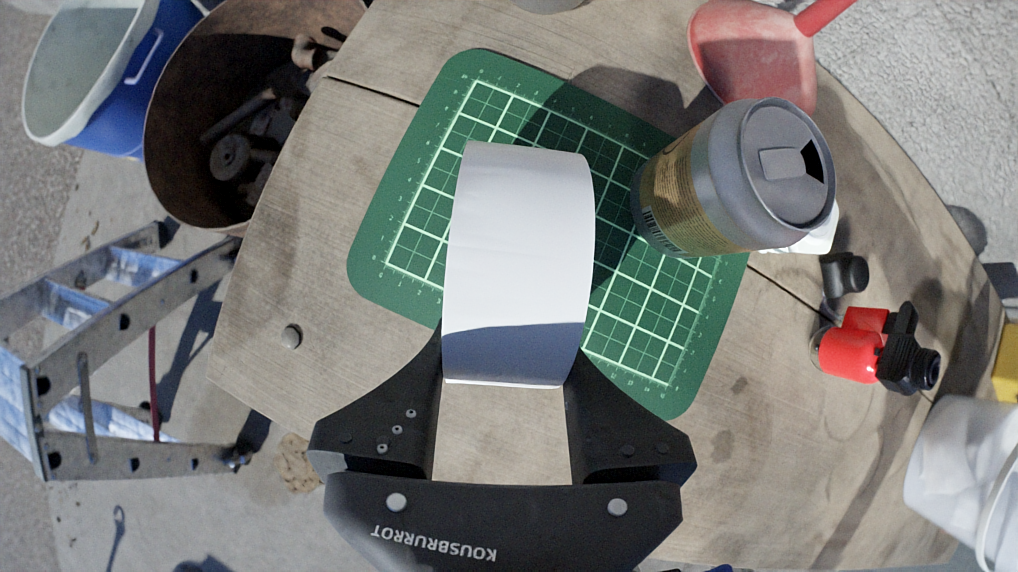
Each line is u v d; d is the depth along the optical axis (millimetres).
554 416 250
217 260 865
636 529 97
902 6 191
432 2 237
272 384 236
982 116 208
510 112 240
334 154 236
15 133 882
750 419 261
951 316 286
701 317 252
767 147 129
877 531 285
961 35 160
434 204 238
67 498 953
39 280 474
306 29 688
